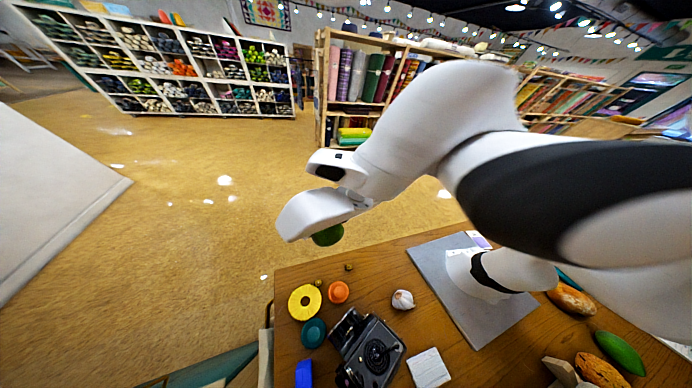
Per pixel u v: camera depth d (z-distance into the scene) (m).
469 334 0.400
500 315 0.440
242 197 1.664
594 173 0.065
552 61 7.421
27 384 0.686
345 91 1.889
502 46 8.982
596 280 0.253
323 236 0.241
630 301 0.227
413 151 0.142
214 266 1.127
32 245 0.993
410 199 1.951
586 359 0.384
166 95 2.705
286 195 1.761
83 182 1.279
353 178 0.168
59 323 0.834
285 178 1.993
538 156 0.081
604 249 0.067
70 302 0.900
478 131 0.145
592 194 0.064
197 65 2.540
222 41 2.609
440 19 7.650
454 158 0.143
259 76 2.953
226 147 2.415
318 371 0.333
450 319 0.430
